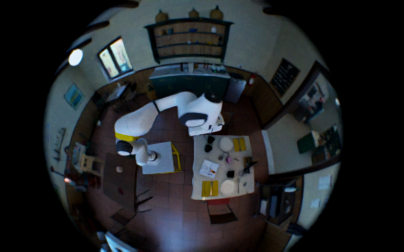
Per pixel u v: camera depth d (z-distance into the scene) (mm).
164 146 1035
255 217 986
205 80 1722
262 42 751
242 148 1027
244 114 2222
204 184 853
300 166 1305
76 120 1030
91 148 1702
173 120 2125
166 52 1387
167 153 997
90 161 1013
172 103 369
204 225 1058
